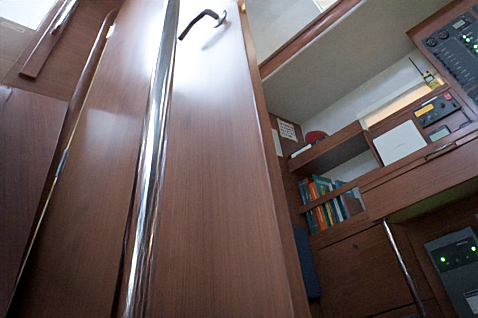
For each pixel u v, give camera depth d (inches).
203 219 14.02
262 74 67.96
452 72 56.89
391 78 74.77
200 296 11.99
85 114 36.68
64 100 39.71
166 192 17.10
